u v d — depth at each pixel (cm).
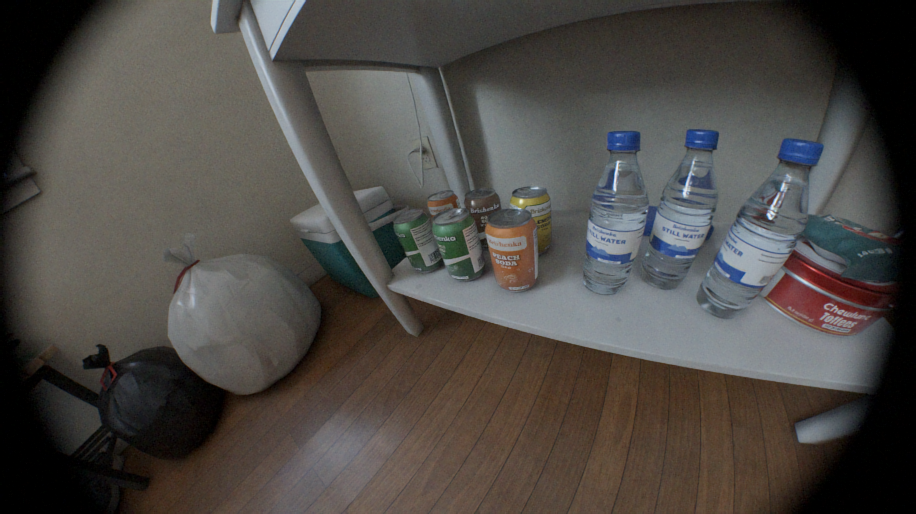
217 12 9.7
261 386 38.9
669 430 18.1
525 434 26.1
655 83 23.8
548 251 35.8
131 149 27.1
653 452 16.8
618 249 19.5
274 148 65.6
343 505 19.1
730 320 14.1
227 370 33.3
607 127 34.5
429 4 15.1
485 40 27.8
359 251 34.1
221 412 35.7
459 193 58.0
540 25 22.9
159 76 25.9
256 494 18.9
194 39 28.4
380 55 25.7
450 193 41.3
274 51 14.8
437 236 29.8
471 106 46.8
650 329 18.1
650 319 19.1
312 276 87.6
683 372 24.0
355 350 50.4
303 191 79.6
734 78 14.7
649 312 19.9
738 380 17.7
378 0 12.5
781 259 8.4
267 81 18.0
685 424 17.6
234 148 53.7
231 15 11.2
